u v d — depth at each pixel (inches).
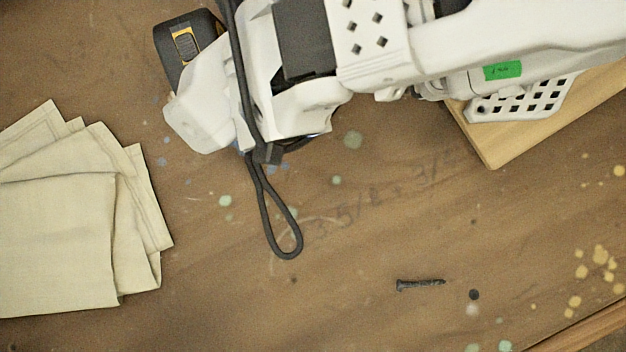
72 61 16.06
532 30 7.17
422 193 15.91
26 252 15.11
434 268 15.84
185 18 13.66
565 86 14.67
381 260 15.85
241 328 15.79
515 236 15.86
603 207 15.88
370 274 15.83
